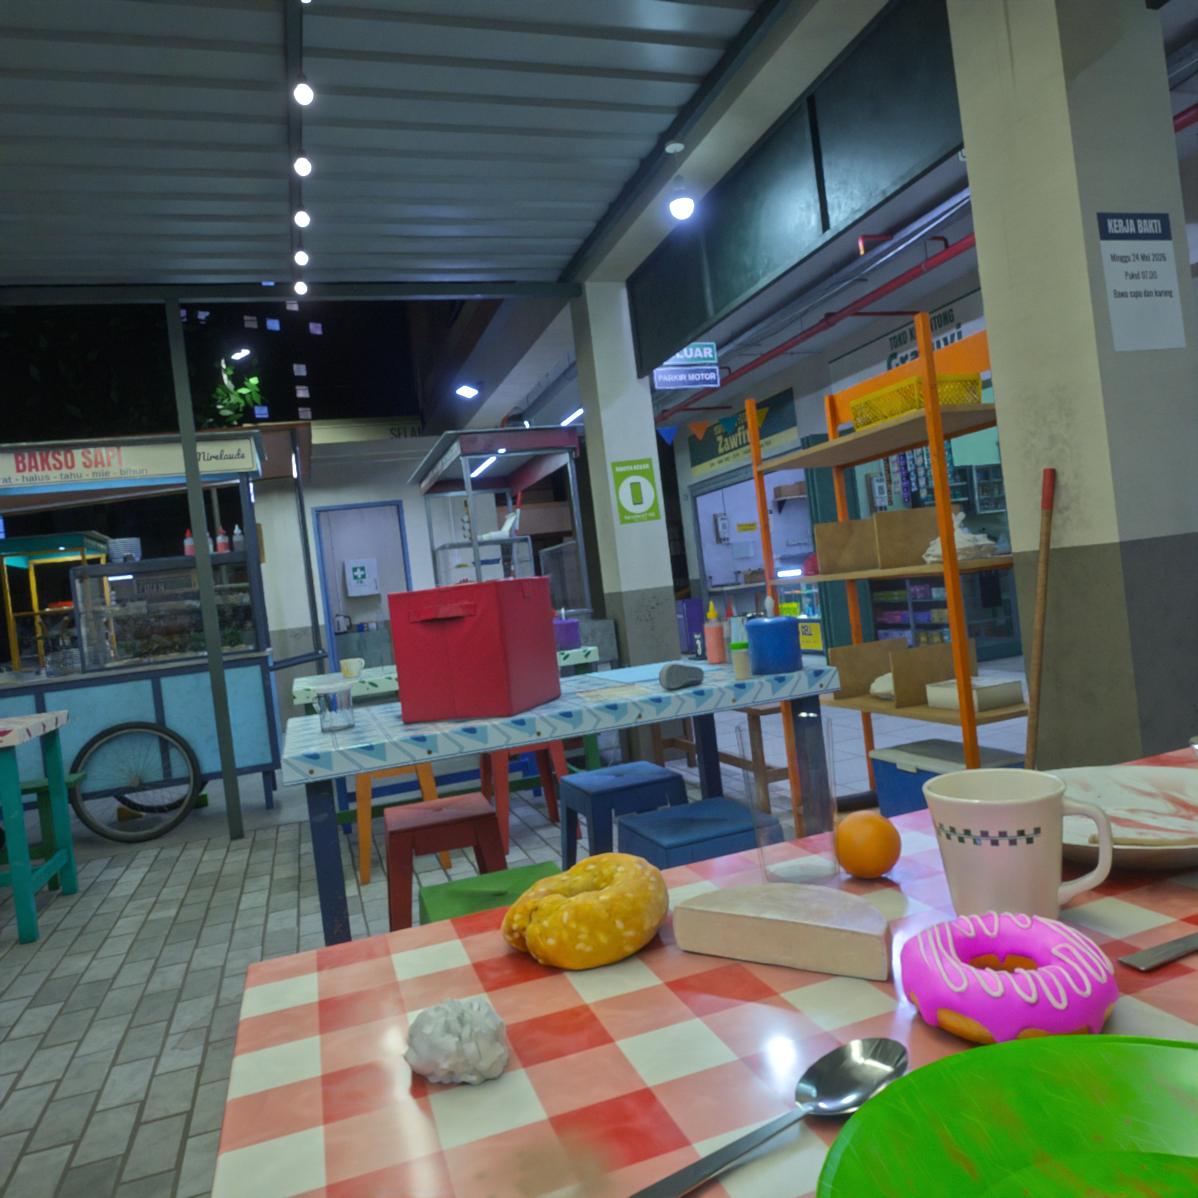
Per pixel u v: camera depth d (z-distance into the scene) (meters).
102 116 2.890
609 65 2.988
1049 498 1.989
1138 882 0.604
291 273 4.399
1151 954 0.494
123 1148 1.738
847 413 3.070
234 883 3.497
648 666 2.540
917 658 2.514
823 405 8.550
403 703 1.917
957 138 2.452
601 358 4.802
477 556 5.333
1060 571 2.021
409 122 3.190
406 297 4.574
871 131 2.814
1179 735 1.905
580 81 3.024
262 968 0.638
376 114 3.076
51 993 2.581
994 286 2.107
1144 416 1.900
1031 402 2.044
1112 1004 0.427
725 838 1.855
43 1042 2.261
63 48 2.534
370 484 8.500
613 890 0.589
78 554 8.564
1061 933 0.461
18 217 3.503
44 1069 2.109
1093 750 1.991
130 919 3.193
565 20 2.723
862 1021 0.467
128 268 4.092
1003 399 2.122
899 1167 0.322
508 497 7.203
